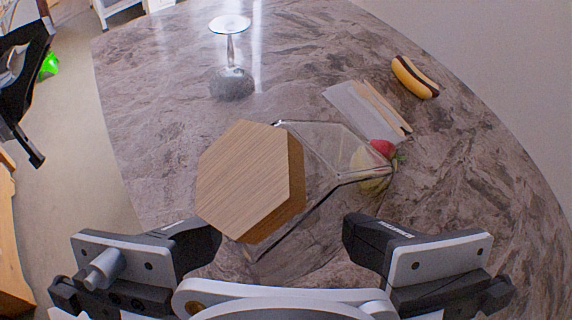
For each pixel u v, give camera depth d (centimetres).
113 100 49.8
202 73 55.8
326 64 60.9
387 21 78.4
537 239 38.2
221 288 5.5
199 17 70.6
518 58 45.2
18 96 12.0
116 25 202.8
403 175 45.3
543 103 42.9
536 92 43.9
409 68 57.8
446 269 7.2
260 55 60.7
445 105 58.1
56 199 106.3
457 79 66.2
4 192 85.2
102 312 6.5
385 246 11.1
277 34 66.8
